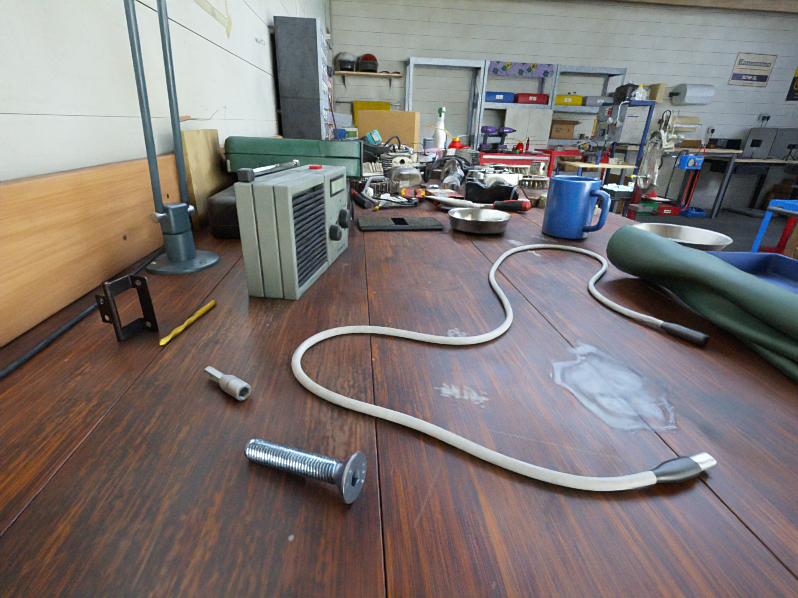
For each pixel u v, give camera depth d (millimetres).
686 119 5529
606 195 622
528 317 393
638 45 5249
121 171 469
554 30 5076
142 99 408
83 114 436
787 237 3992
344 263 524
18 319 326
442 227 705
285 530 181
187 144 608
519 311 405
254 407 257
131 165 490
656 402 276
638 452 232
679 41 5283
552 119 5497
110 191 448
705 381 302
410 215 815
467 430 244
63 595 154
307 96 1447
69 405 253
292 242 385
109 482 201
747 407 275
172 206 466
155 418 245
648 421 257
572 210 655
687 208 5724
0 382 272
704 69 5456
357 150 759
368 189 939
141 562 166
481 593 159
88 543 173
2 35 338
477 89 5253
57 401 256
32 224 341
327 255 498
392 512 191
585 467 220
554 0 4946
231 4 962
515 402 270
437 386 284
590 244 654
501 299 422
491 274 485
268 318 372
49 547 171
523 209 873
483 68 4808
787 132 5662
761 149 5627
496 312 401
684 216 5672
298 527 182
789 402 281
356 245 603
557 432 245
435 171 1366
